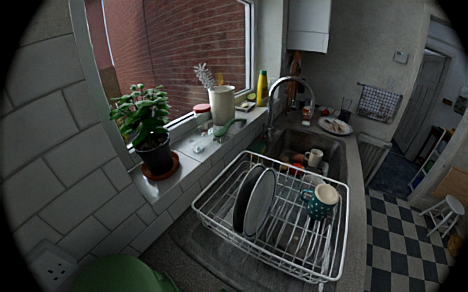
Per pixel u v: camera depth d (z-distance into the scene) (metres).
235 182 0.598
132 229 0.300
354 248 0.332
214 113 0.646
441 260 0.550
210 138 0.585
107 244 0.238
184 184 0.443
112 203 0.246
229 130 0.636
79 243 0.178
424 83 1.513
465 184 0.609
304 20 0.737
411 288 0.522
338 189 0.530
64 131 0.145
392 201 1.309
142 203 0.318
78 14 0.162
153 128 0.350
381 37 0.779
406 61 0.740
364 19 0.783
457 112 1.024
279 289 0.279
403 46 0.698
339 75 1.165
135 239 0.312
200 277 0.305
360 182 0.549
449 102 1.082
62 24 0.093
